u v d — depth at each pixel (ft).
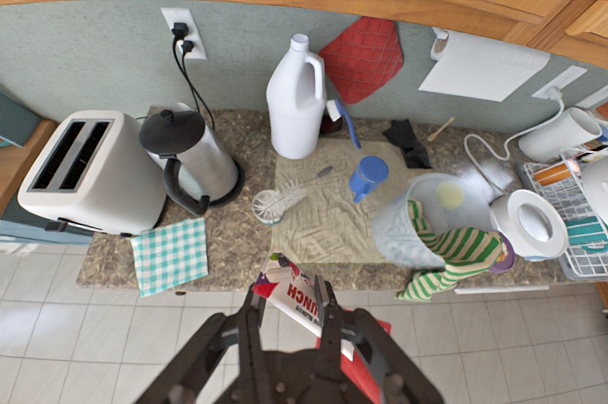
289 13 1.292
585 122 1.894
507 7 0.522
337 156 1.968
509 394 3.665
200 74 1.725
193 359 0.278
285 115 1.357
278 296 0.439
